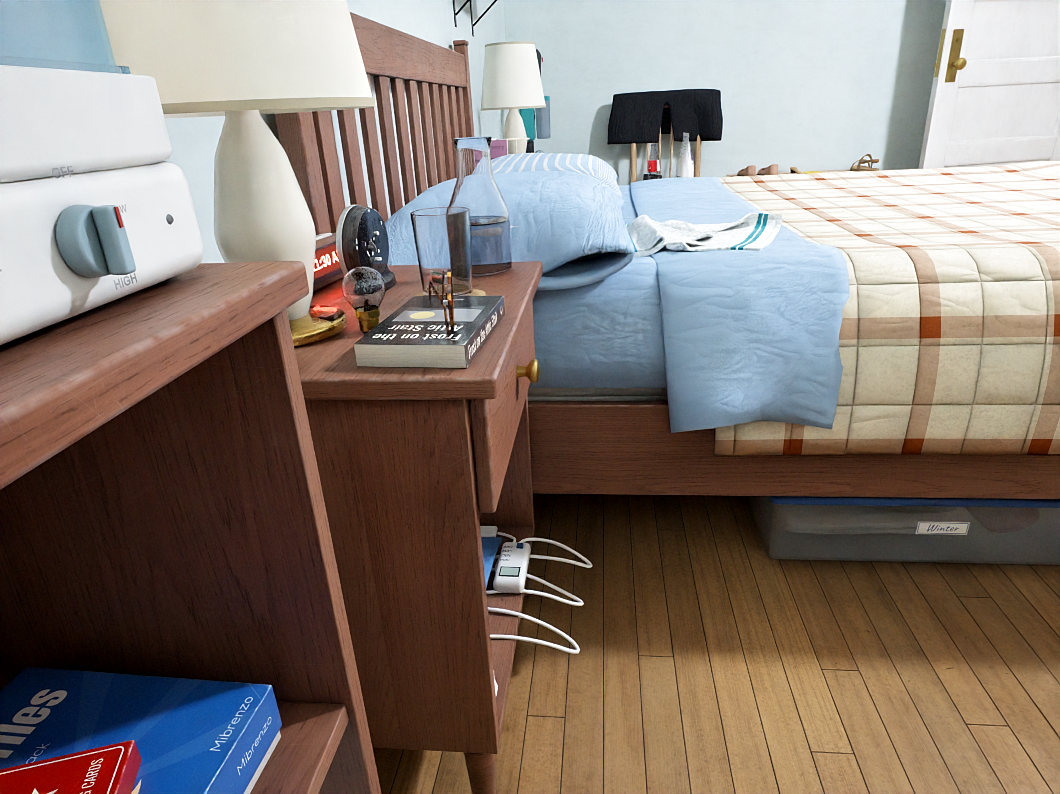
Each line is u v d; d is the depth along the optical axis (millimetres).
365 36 1305
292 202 683
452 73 2056
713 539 1395
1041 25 3144
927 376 1039
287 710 522
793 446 1106
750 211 1631
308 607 490
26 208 255
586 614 1207
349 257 863
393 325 680
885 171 2183
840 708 996
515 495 1187
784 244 1213
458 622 729
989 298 1017
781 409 1061
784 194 1912
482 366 623
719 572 1297
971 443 1075
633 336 1113
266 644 509
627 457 1202
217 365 419
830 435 1091
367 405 635
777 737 956
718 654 1105
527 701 1036
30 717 465
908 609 1179
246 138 653
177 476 456
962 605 1181
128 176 312
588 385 1155
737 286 1049
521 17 3478
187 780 414
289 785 462
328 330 721
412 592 719
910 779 887
